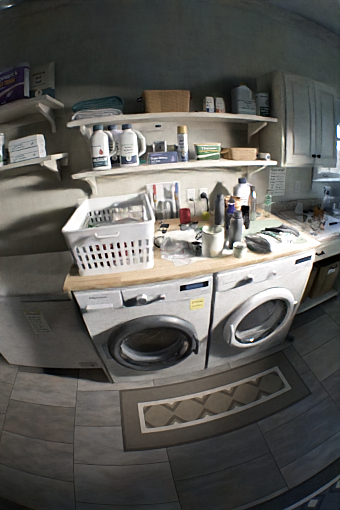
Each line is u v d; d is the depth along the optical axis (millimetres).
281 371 1201
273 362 1298
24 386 1066
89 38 1110
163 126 1448
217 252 1054
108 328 1012
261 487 406
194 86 1394
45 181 1429
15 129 1236
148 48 1228
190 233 1364
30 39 989
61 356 1230
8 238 1504
